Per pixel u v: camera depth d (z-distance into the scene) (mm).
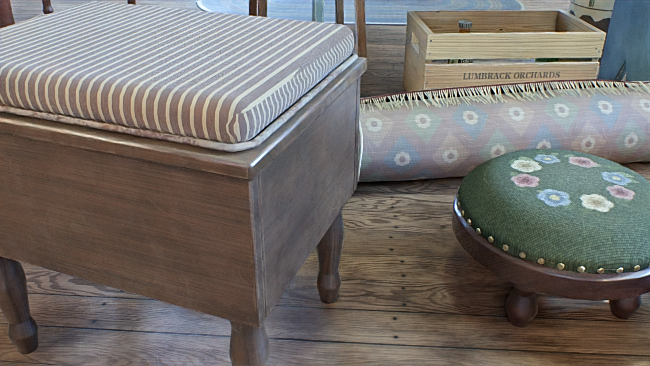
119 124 520
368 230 1025
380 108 1121
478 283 900
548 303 860
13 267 707
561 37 1398
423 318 832
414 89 1529
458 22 1598
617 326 818
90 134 517
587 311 845
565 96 1167
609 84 1221
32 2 2585
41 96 531
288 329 811
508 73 1430
